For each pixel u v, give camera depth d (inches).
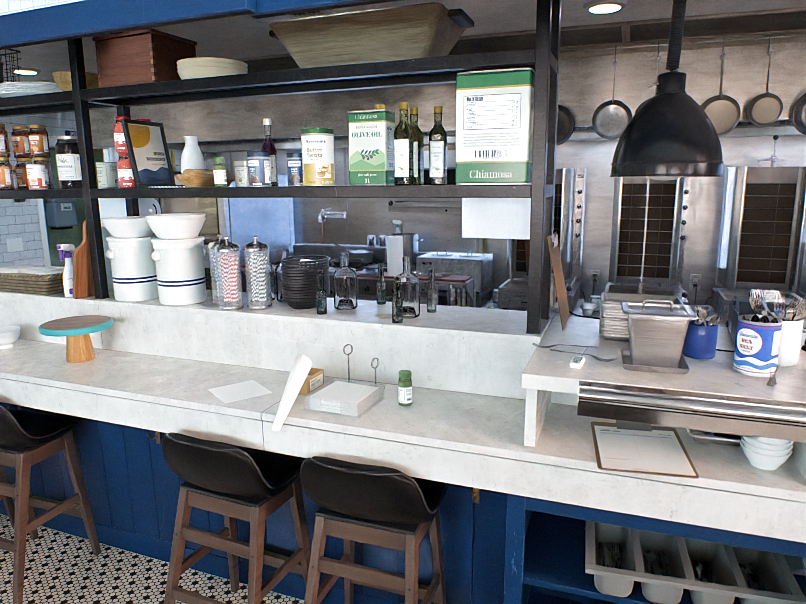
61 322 93.05
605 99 127.24
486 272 181.28
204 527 95.74
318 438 69.76
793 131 151.58
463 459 63.56
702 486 55.10
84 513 99.79
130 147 91.94
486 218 83.64
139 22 54.64
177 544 78.53
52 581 95.21
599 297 161.01
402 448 65.98
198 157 94.63
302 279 87.31
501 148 71.49
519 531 64.44
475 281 175.93
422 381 80.14
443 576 78.91
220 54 134.07
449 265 177.82
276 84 81.32
